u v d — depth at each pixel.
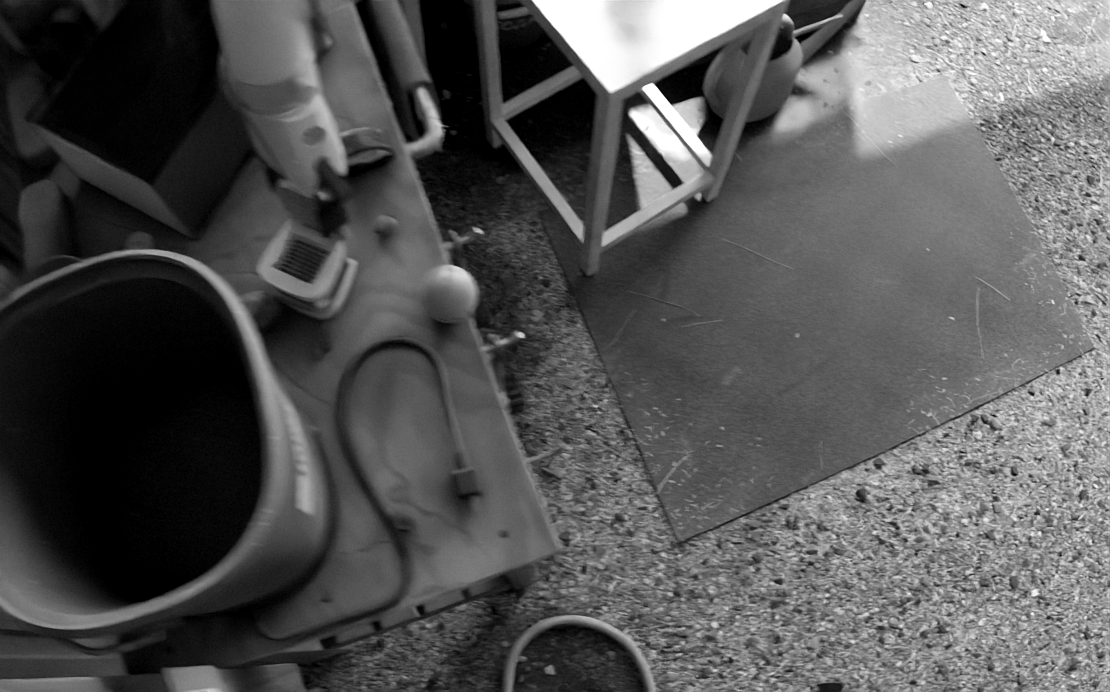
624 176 2.083
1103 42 2.225
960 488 1.848
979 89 2.166
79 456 0.890
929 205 2.057
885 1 2.250
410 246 1.092
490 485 1.003
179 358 0.904
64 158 1.062
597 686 1.728
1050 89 2.171
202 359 0.917
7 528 0.716
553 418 1.907
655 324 1.967
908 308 1.976
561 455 1.882
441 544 0.982
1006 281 1.996
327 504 0.944
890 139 2.112
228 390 0.979
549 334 1.964
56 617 0.649
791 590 1.788
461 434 1.021
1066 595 1.765
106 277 0.740
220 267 1.085
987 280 1.997
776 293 1.988
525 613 1.776
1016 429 1.888
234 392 0.978
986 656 1.731
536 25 2.121
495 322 1.968
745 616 1.773
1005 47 2.211
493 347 1.098
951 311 1.973
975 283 1.994
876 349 1.946
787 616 1.768
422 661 1.748
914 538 1.817
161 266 0.740
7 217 1.212
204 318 0.809
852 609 1.773
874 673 1.729
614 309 1.978
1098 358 1.938
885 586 1.786
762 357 1.942
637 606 1.783
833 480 1.861
